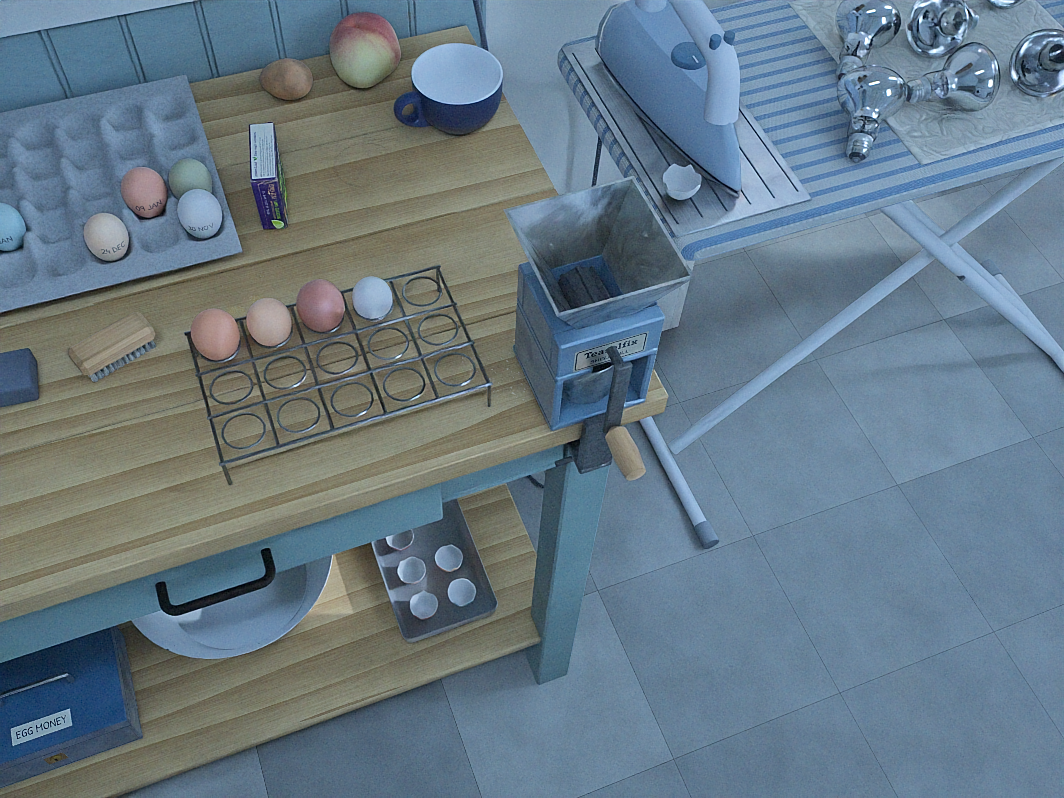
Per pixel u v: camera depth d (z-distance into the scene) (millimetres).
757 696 1759
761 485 1981
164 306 1080
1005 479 2009
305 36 1276
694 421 2053
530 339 987
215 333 970
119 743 1481
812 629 1827
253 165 1094
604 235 952
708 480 1982
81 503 954
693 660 1788
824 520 1945
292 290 1098
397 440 1003
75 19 1146
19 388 991
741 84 1303
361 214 1160
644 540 1908
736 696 1757
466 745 1696
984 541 1935
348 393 1030
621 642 1801
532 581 1651
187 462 981
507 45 1403
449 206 1172
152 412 1011
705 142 1184
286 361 1048
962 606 1862
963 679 1789
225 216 1119
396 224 1154
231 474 976
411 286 1107
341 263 1121
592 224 941
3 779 1433
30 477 966
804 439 2041
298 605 1610
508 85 1459
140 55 1216
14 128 1177
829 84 1309
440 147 1222
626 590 1853
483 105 1183
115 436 994
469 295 1104
